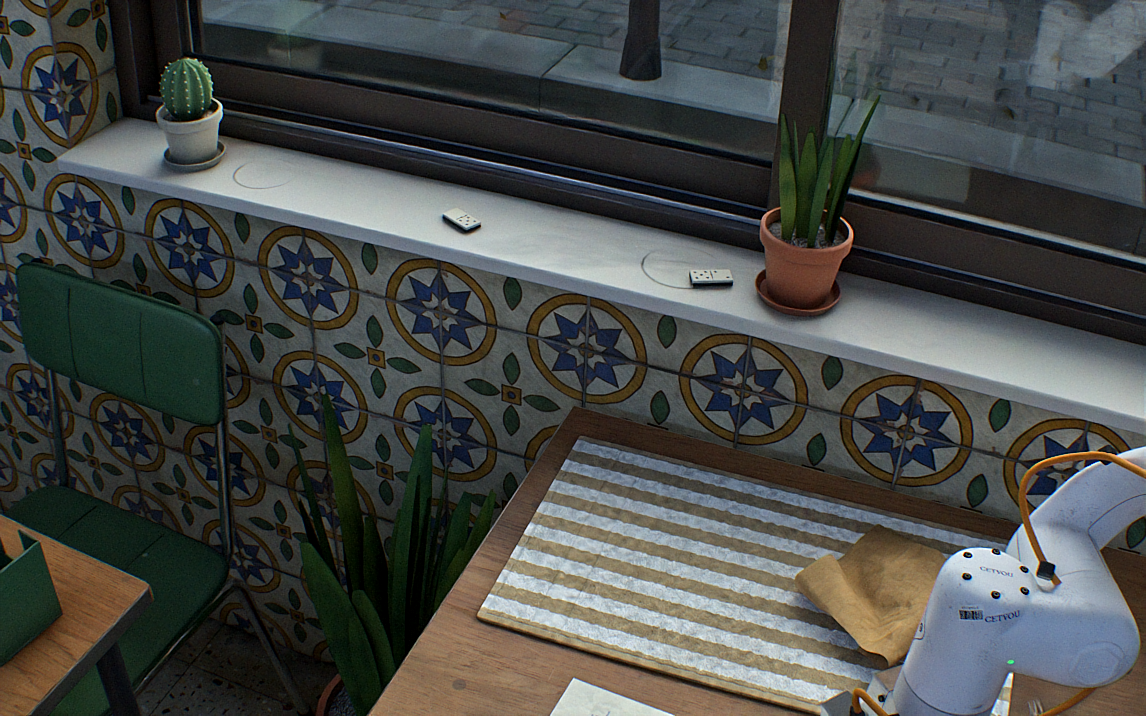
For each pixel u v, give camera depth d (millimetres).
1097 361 1351
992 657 823
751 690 1178
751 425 1511
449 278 1565
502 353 1598
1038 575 836
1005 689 1180
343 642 1599
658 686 1186
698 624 1248
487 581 1293
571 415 1527
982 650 820
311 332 1708
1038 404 1306
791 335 1380
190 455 1963
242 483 1949
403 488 1807
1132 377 1327
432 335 1627
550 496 1400
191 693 2057
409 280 1591
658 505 1393
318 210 1561
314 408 1788
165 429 1953
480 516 1556
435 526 1491
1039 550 839
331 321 1682
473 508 1774
